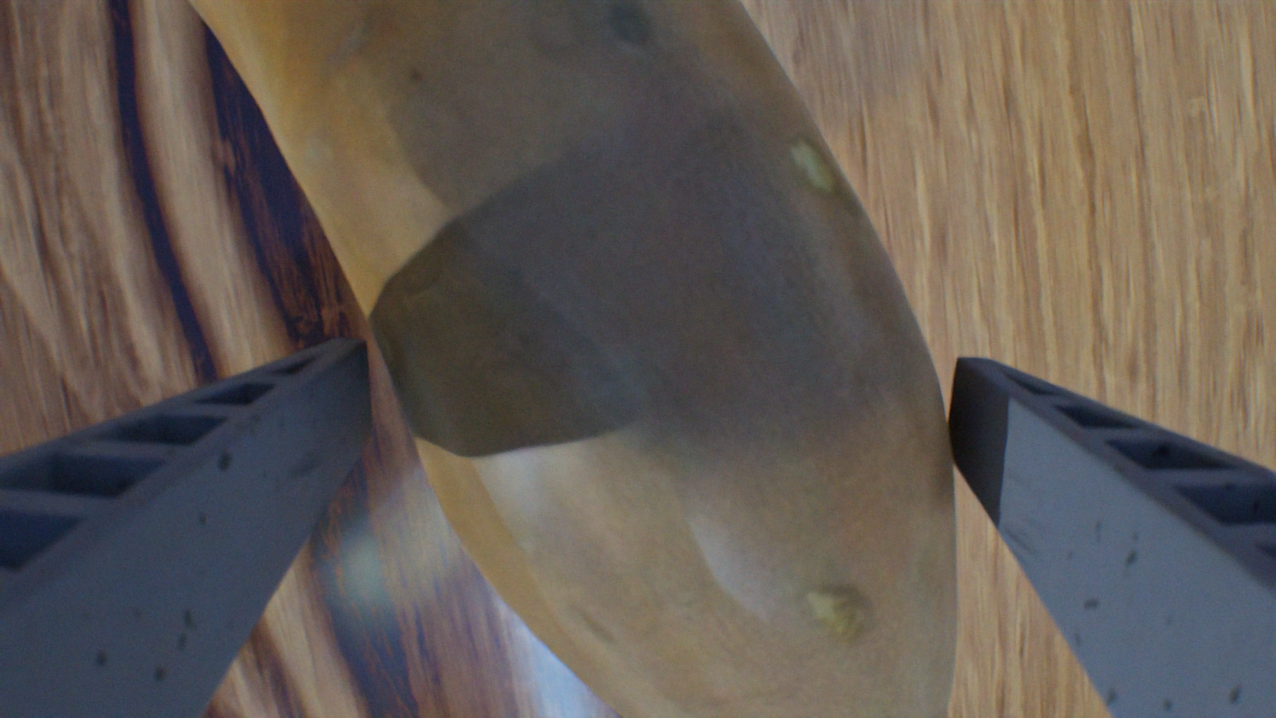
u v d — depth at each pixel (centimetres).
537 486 8.7
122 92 18.3
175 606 6.1
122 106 18.3
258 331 19.6
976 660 24.5
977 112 22.2
